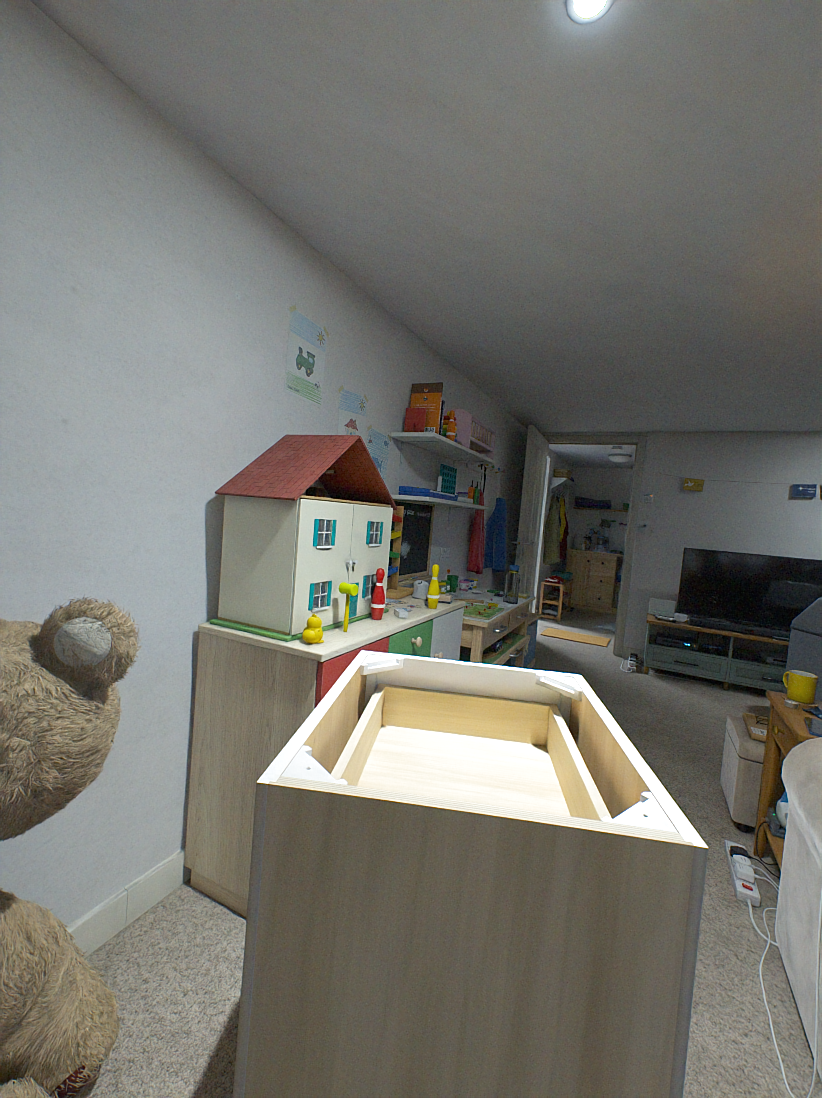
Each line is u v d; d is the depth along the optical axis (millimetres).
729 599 3977
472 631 2218
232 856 1387
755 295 1828
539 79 1019
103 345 1131
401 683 1023
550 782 847
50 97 1002
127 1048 1049
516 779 847
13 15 942
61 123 1022
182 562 1377
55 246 1030
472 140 1191
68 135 1035
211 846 1423
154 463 1271
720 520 4177
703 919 1520
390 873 507
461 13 903
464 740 977
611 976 490
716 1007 1247
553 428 4584
